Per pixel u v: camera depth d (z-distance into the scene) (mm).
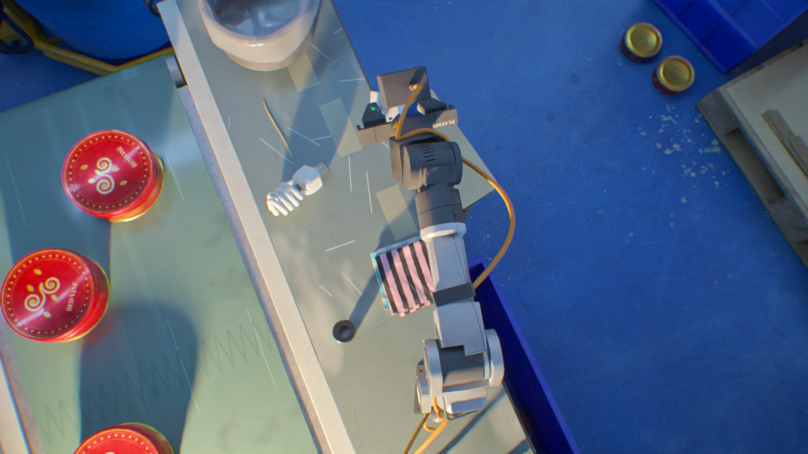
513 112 2065
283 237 1178
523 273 1955
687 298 1966
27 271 1089
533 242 1977
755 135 1936
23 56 2018
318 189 1201
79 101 1218
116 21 1713
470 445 1117
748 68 2144
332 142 1222
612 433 1868
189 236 1174
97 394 1108
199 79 1235
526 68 2101
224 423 1109
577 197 2016
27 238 1158
